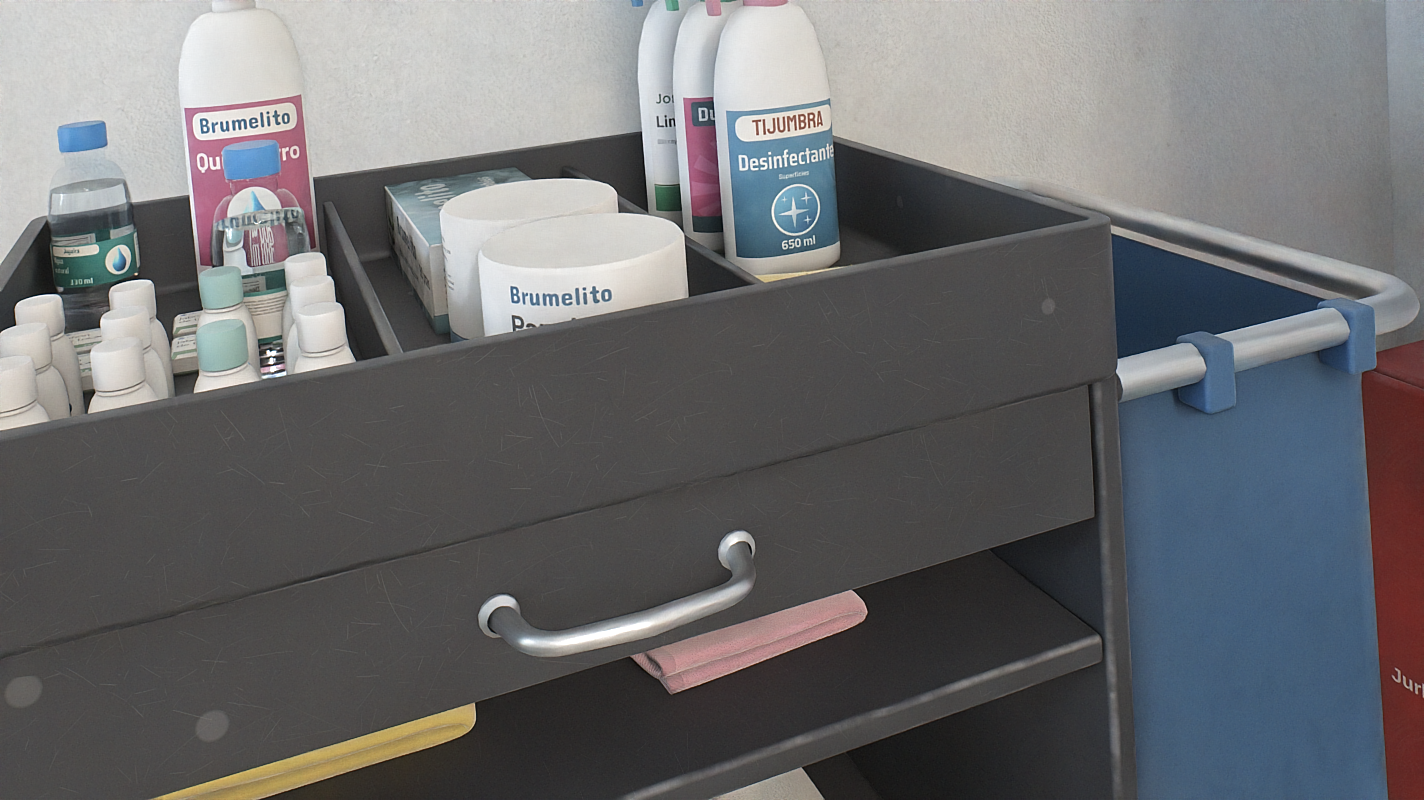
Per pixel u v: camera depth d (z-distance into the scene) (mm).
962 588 777
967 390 660
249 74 897
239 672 542
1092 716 735
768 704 678
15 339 602
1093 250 687
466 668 579
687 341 600
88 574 508
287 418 534
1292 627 800
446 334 809
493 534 571
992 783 848
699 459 605
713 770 631
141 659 528
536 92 1121
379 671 564
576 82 1134
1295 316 773
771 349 617
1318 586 807
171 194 1013
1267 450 789
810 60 876
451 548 574
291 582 538
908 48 1260
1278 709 797
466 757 653
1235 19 1414
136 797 529
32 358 605
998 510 685
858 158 958
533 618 590
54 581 503
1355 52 1483
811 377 626
